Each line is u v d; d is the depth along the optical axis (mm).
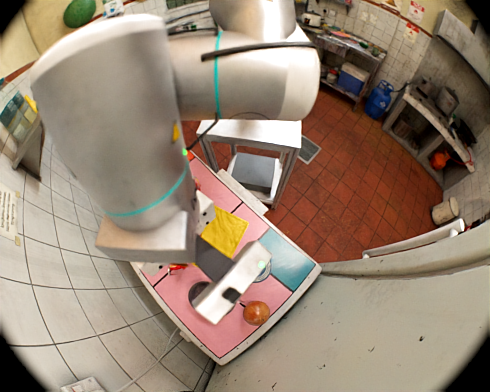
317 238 1315
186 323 409
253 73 121
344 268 396
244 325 409
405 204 1385
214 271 144
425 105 1133
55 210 377
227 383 252
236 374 282
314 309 350
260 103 142
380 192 1466
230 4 108
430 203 1355
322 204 1444
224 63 116
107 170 76
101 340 204
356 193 1475
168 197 121
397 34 1042
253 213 569
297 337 289
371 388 52
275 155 1684
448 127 1051
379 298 186
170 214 132
